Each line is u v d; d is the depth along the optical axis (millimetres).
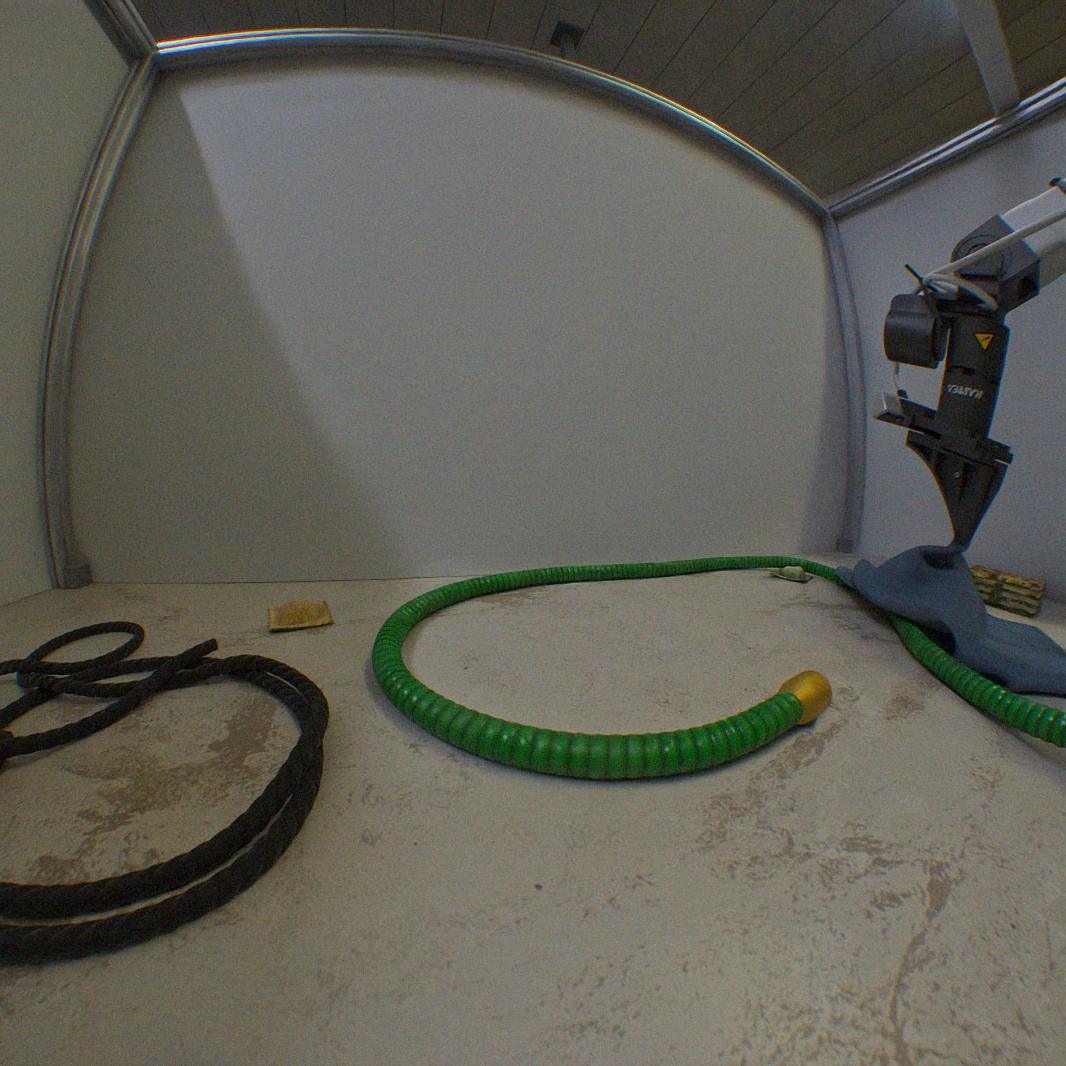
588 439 395
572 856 77
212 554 297
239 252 238
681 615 271
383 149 252
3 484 128
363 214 272
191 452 271
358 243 280
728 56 511
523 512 389
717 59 540
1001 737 66
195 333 245
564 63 243
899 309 192
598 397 389
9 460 132
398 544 357
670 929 51
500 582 324
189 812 63
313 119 208
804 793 86
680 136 342
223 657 164
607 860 75
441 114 254
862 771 86
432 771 110
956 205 194
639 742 107
